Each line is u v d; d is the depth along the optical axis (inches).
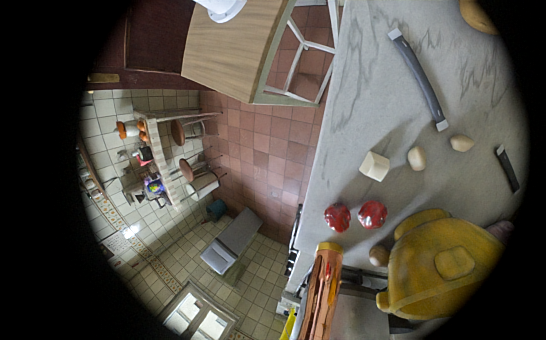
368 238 6.40
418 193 4.77
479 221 3.86
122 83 12.69
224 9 6.29
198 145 59.77
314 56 33.60
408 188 4.87
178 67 22.67
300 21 30.94
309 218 7.17
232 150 55.29
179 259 42.03
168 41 17.95
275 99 12.18
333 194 6.14
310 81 36.38
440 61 3.06
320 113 38.57
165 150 42.67
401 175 4.82
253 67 7.77
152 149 26.18
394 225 5.63
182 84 24.99
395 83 3.91
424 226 3.83
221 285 39.04
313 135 41.43
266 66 8.45
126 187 27.86
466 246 2.05
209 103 51.62
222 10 6.33
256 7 6.27
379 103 4.32
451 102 3.34
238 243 47.94
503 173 2.94
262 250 61.57
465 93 3.02
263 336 24.73
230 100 47.31
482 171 3.40
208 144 60.35
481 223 3.82
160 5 12.66
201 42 8.35
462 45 2.52
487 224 3.68
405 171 4.72
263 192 57.29
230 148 55.35
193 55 9.04
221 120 52.09
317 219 7.01
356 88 4.42
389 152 4.73
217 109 51.01
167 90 37.54
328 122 5.15
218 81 8.99
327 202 6.40
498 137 2.80
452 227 2.91
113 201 23.03
